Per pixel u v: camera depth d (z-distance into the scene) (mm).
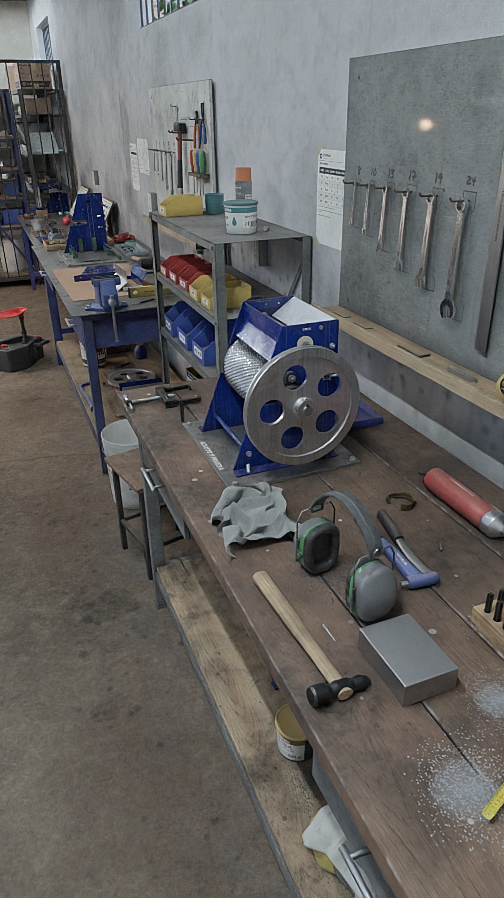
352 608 1171
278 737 1715
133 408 2038
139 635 2421
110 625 2470
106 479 3459
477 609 1169
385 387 2052
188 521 1525
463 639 1154
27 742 2014
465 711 1016
